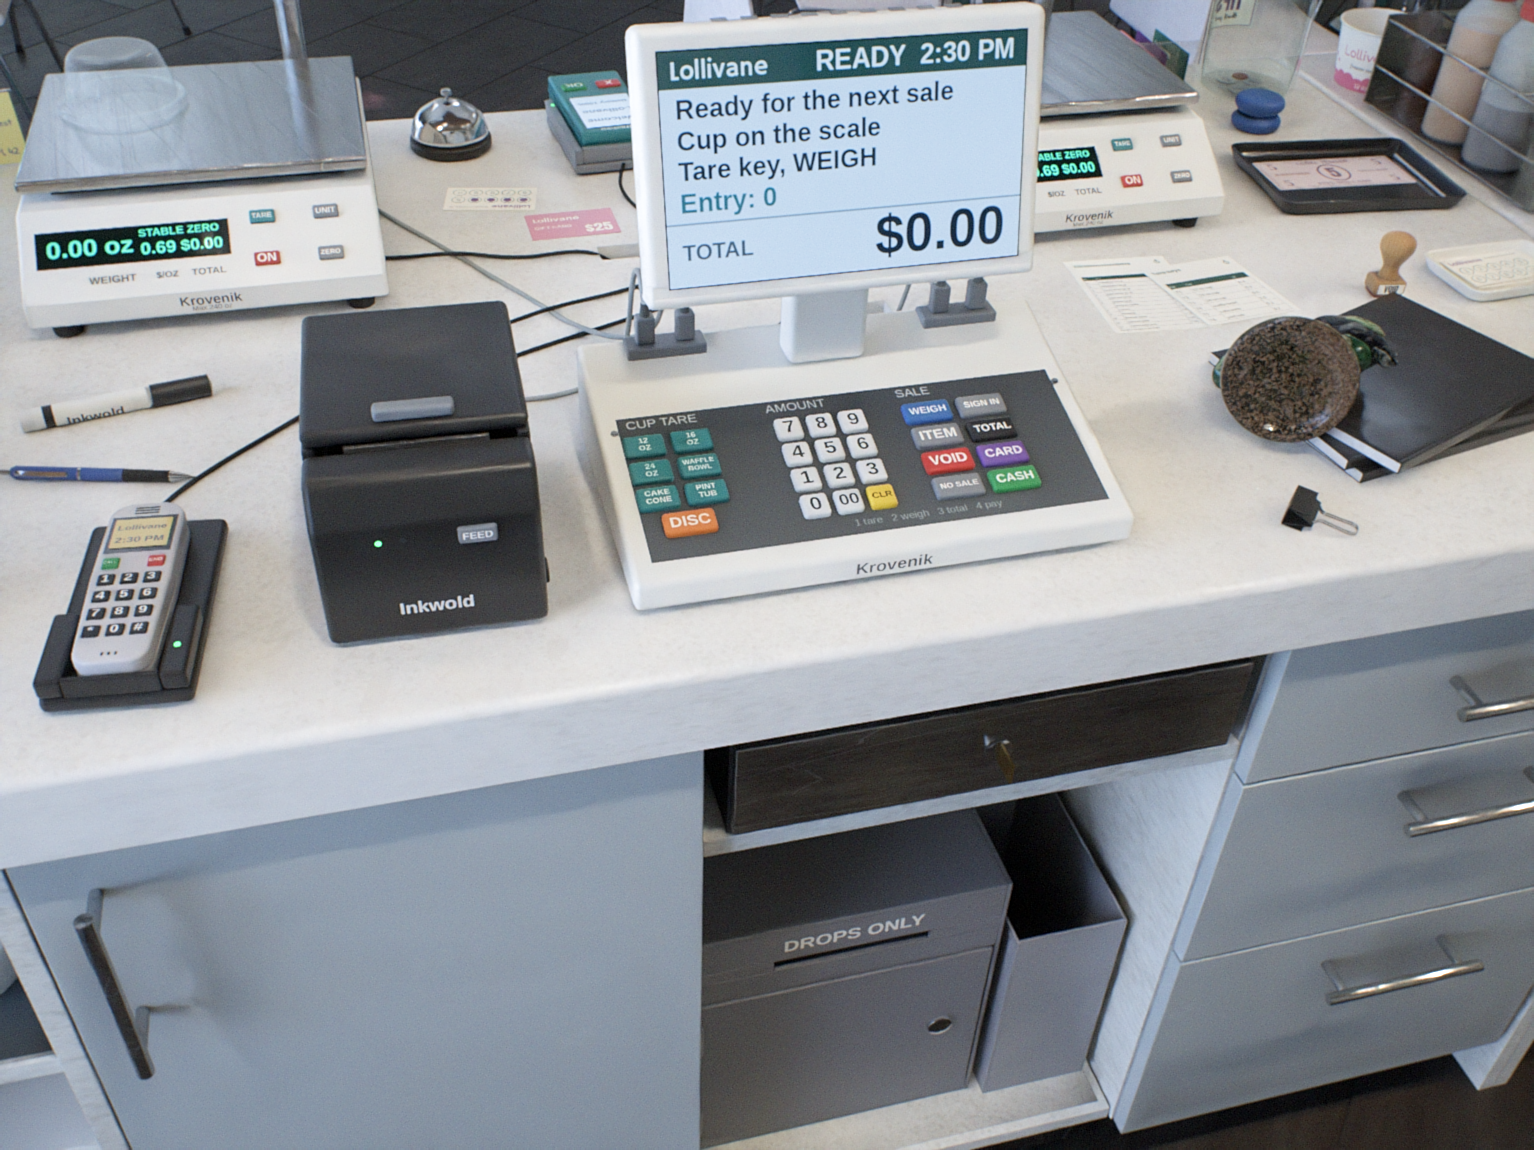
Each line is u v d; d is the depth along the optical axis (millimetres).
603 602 982
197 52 4123
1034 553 1038
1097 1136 1644
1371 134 1651
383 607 922
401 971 1067
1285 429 1133
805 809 1079
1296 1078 1561
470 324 996
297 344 1228
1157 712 1116
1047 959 1418
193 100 1345
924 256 1016
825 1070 1454
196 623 912
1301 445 1155
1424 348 1225
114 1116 1089
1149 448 1146
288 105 1343
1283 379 1118
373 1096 1154
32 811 859
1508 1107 1688
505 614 948
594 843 1035
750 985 1333
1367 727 1191
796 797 1068
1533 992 1591
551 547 1026
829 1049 1431
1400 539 1064
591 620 968
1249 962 1380
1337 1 4778
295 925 1008
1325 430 1119
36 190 1209
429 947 1059
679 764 1007
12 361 1194
